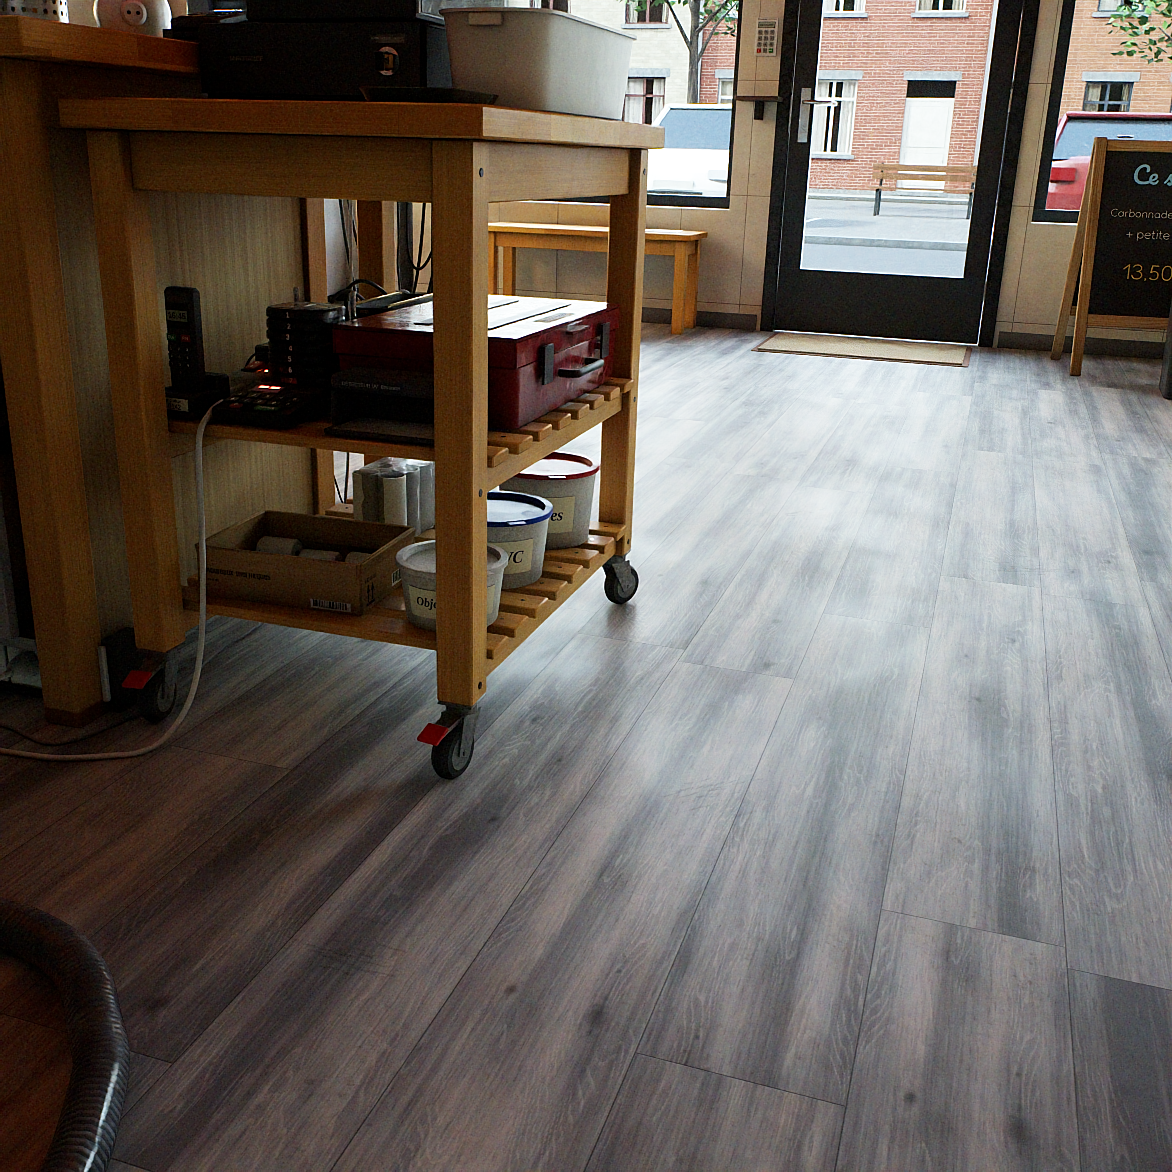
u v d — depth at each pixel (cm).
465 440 143.6
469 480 145.0
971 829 149.9
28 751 162.0
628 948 125.4
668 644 204.2
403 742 167.6
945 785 160.4
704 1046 111.8
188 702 166.5
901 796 157.3
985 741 173.1
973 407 414.5
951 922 131.3
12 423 156.2
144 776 156.5
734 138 564.2
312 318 165.3
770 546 257.9
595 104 168.9
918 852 144.5
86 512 163.9
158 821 146.2
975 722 178.9
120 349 155.3
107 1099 98.0
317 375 168.1
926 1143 101.5
